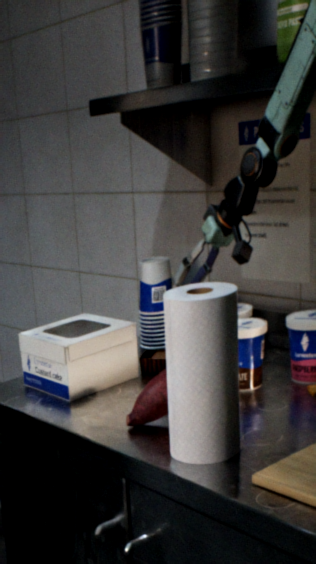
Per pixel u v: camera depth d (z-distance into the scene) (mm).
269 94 1770
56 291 2703
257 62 1756
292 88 1201
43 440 1724
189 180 2044
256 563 1236
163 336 2007
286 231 1818
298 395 1578
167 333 1330
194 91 1545
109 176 2317
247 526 1205
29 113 2592
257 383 1643
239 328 1618
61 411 1697
